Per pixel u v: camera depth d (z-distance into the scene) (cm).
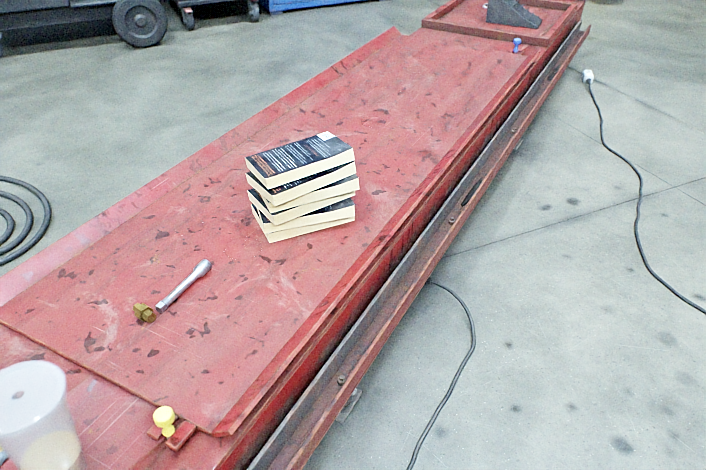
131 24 267.8
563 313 132.0
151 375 83.1
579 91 234.4
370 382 116.2
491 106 152.7
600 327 128.5
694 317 131.0
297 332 89.2
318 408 91.6
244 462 80.3
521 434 106.6
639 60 263.0
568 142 198.9
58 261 103.0
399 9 328.2
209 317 92.6
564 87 237.7
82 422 78.4
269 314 93.1
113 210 113.4
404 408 111.2
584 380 116.6
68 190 173.8
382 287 107.6
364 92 165.1
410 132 145.0
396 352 122.5
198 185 124.7
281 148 111.0
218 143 136.1
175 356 86.0
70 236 106.3
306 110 155.3
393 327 105.3
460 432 106.9
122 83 240.6
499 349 123.2
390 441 105.4
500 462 102.1
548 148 195.5
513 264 146.1
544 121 212.1
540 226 159.3
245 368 84.2
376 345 99.0
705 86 238.7
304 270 101.9
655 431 107.1
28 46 277.3
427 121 150.0
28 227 156.2
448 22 213.1
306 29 298.8
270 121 149.2
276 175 102.1
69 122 211.0
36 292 97.3
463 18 227.2
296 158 106.7
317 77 168.5
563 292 137.7
